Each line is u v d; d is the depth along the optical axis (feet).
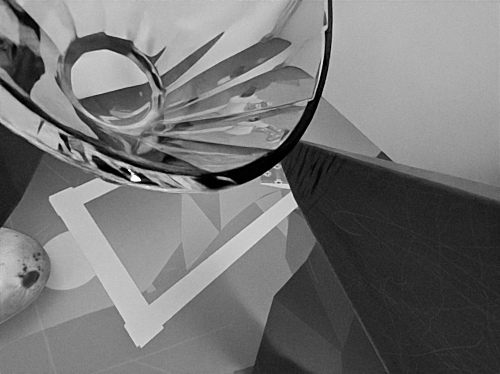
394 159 2.473
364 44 2.156
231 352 1.247
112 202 1.457
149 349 1.157
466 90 1.811
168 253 1.402
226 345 1.256
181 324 1.246
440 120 2.022
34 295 1.003
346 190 0.175
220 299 1.359
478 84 1.748
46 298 1.142
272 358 1.287
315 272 1.610
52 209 1.342
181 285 1.337
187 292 1.328
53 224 1.307
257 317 1.367
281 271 1.545
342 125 2.553
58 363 1.045
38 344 1.056
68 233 1.306
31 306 1.113
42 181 1.402
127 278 1.278
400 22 1.897
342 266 0.184
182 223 1.516
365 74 2.274
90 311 1.165
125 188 1.524
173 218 1.516
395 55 2.028
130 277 1.285
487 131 1.839
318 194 0.203
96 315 1.164
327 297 1.547
